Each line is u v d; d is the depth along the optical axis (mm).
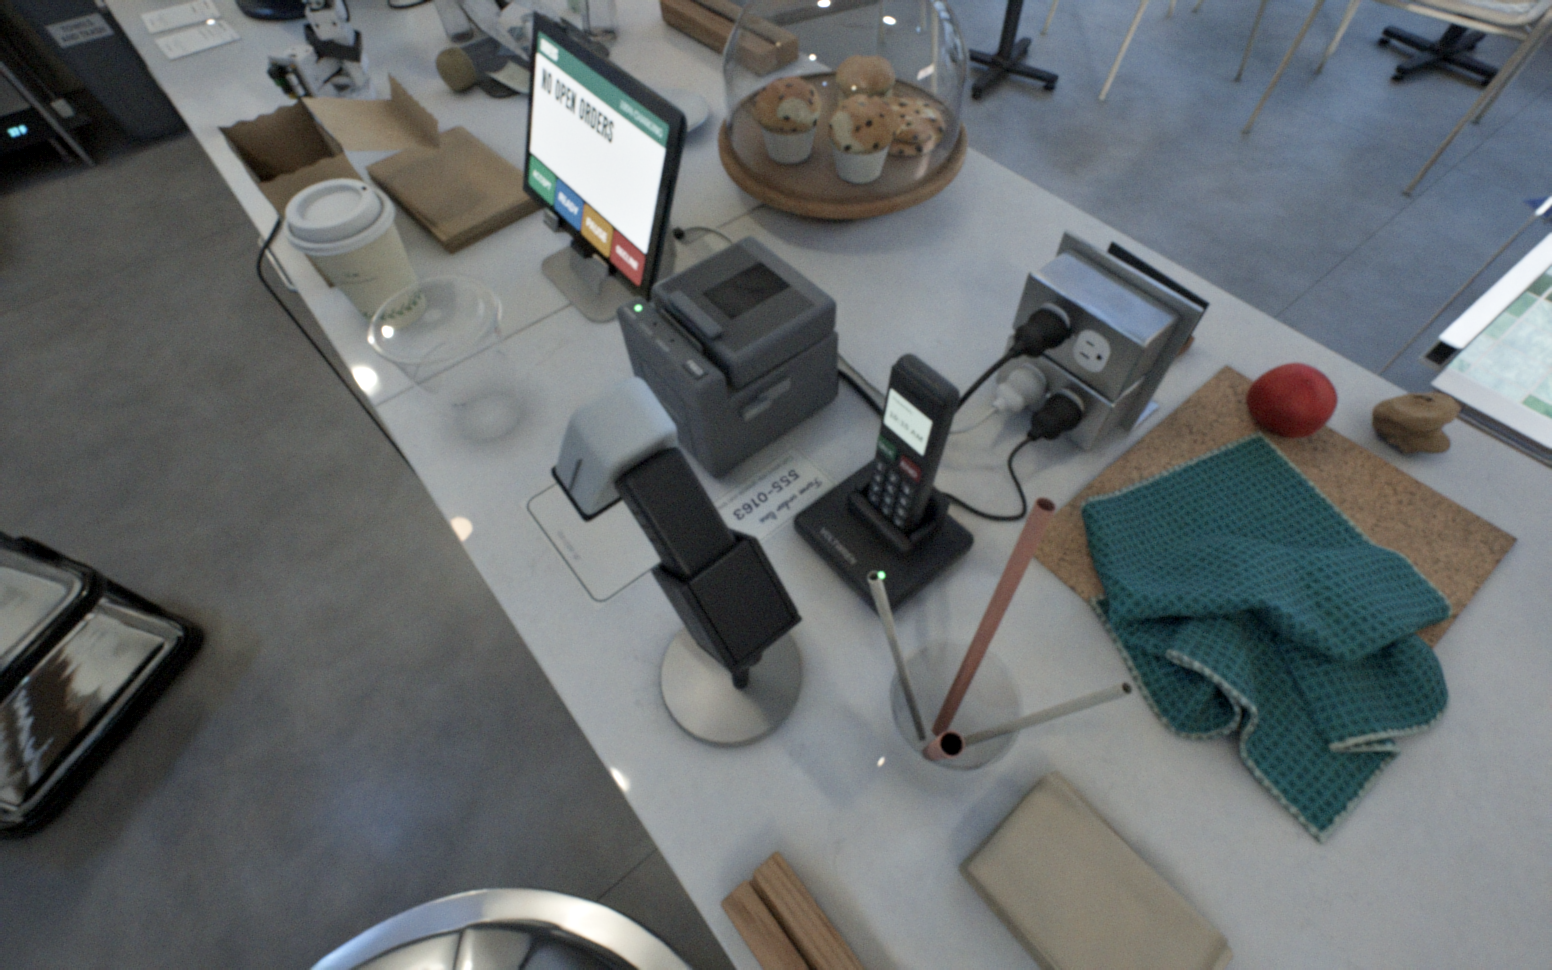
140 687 1440
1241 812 459
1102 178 2392
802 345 563
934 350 693
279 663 1500
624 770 482
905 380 440
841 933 427
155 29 1101
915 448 468
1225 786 468
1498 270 2090
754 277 573
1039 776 474
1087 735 488
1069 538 569
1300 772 465
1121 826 456
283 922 1238
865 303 733
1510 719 489
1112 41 2912
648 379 597
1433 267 2105
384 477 1764
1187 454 613
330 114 740
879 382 672
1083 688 506
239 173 888
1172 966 394
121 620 1536
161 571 1630
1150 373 581
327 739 1409
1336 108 2590
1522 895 432
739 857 451
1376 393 651
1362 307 2020
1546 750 477
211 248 2283
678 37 1065
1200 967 393
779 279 572
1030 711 498
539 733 1407
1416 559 552
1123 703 499
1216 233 2218
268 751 1399
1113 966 394
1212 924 426
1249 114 2586
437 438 646
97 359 2013
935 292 740
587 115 652
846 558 544
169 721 1437
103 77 2457
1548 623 526
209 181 2490
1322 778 463
